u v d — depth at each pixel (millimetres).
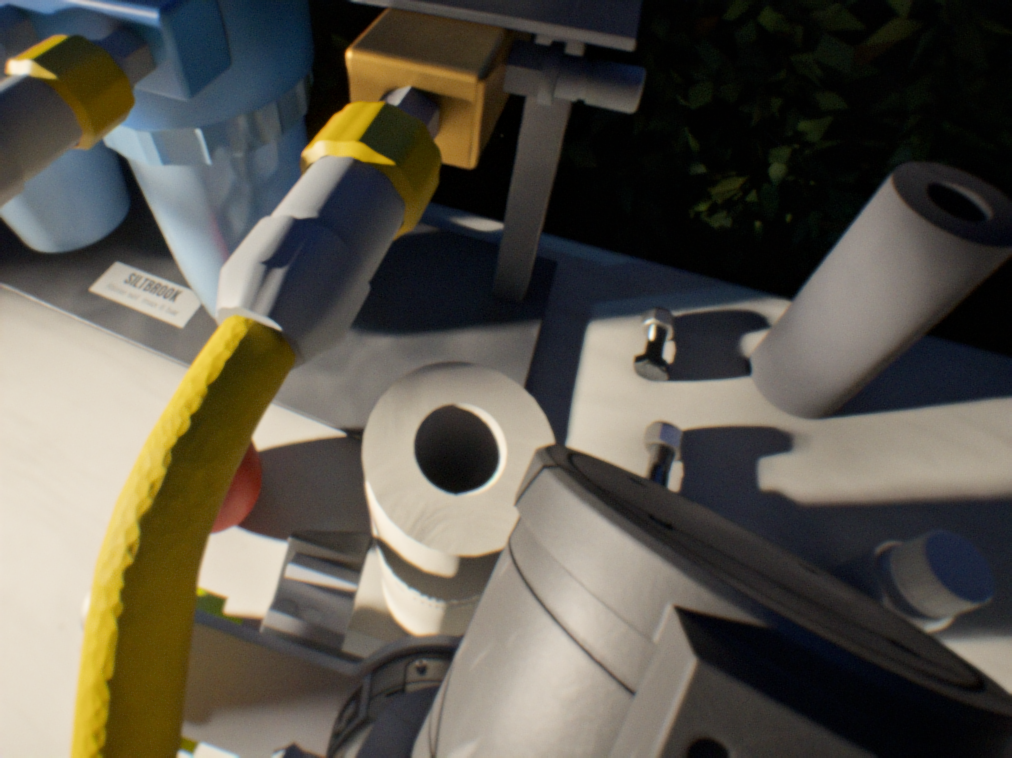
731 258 574
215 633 136
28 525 309
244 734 131
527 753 51
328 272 113
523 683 55
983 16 391
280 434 354
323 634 143
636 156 618
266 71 241
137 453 342
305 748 129
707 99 490
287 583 160
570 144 589
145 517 84
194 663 135
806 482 330
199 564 88
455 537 156
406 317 409
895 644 51
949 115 513
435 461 216
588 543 56
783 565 69
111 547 83
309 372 375
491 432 185
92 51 172
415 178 138
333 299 111
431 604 209
